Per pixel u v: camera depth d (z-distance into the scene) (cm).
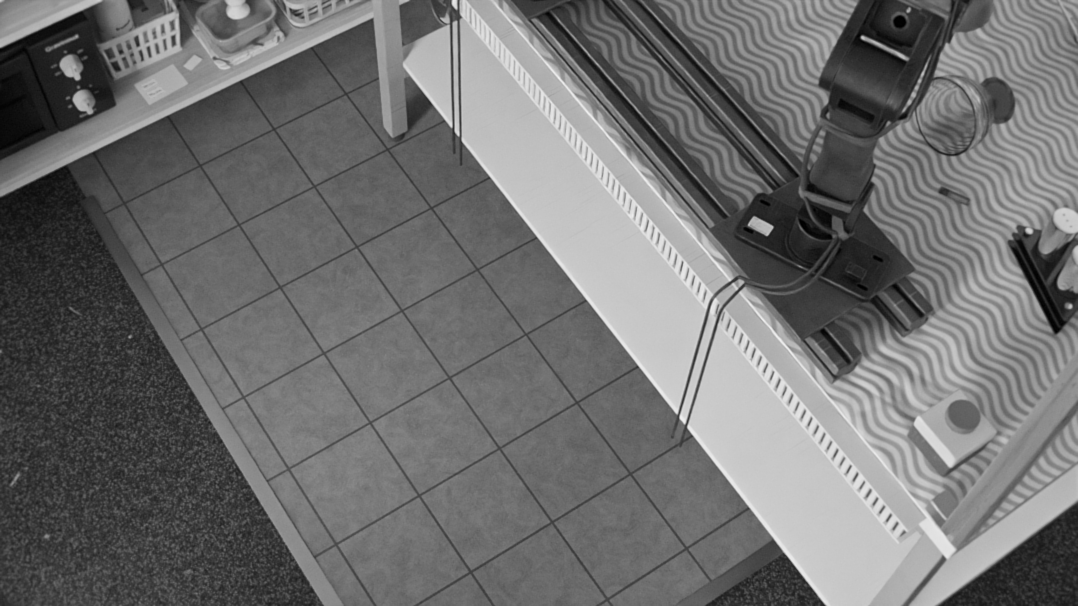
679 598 239.2
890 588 185.6
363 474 248.3
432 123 286.4
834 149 155.2
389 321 263.5
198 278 266.5
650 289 242.3
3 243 268.8
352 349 260.3
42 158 262.0
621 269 244.0
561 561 241.7
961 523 160.3
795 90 195.6
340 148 282.5
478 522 244.7
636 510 246.9
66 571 237.2
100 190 275.6
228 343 260.0
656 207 185.4
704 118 192.6
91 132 265.3
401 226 273.9
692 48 193.4
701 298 182.9
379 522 244.0
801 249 173.3
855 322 177.6
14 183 261.1
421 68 264.1
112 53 268.3
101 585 236.3
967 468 168.2
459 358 260.3
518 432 253.4
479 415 254.7
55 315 261.5
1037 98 196.8
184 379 256.0
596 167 191.9
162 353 258.4
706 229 181.8
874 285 173.8
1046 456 169.4
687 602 238.7
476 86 262.5
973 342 176.9
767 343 176.0
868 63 140.6
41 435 249.4
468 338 262.4
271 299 264.9
